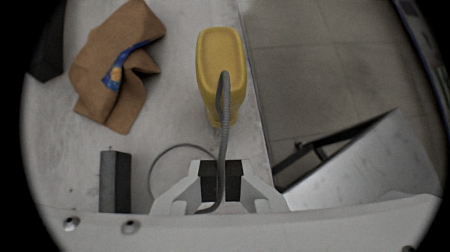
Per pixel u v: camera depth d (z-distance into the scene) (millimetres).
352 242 52
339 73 1213
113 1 332
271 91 1143
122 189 254
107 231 52
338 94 1174
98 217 57
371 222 59
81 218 55
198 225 58
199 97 296
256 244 52
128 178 258
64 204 240
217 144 280
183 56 311
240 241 53
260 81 1154
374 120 485
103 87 245
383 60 1278
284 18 1290
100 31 250
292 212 65
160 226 56
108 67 241
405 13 1229
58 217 54
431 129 1176
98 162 260
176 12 333
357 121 1138
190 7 338
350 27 1325
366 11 1390
